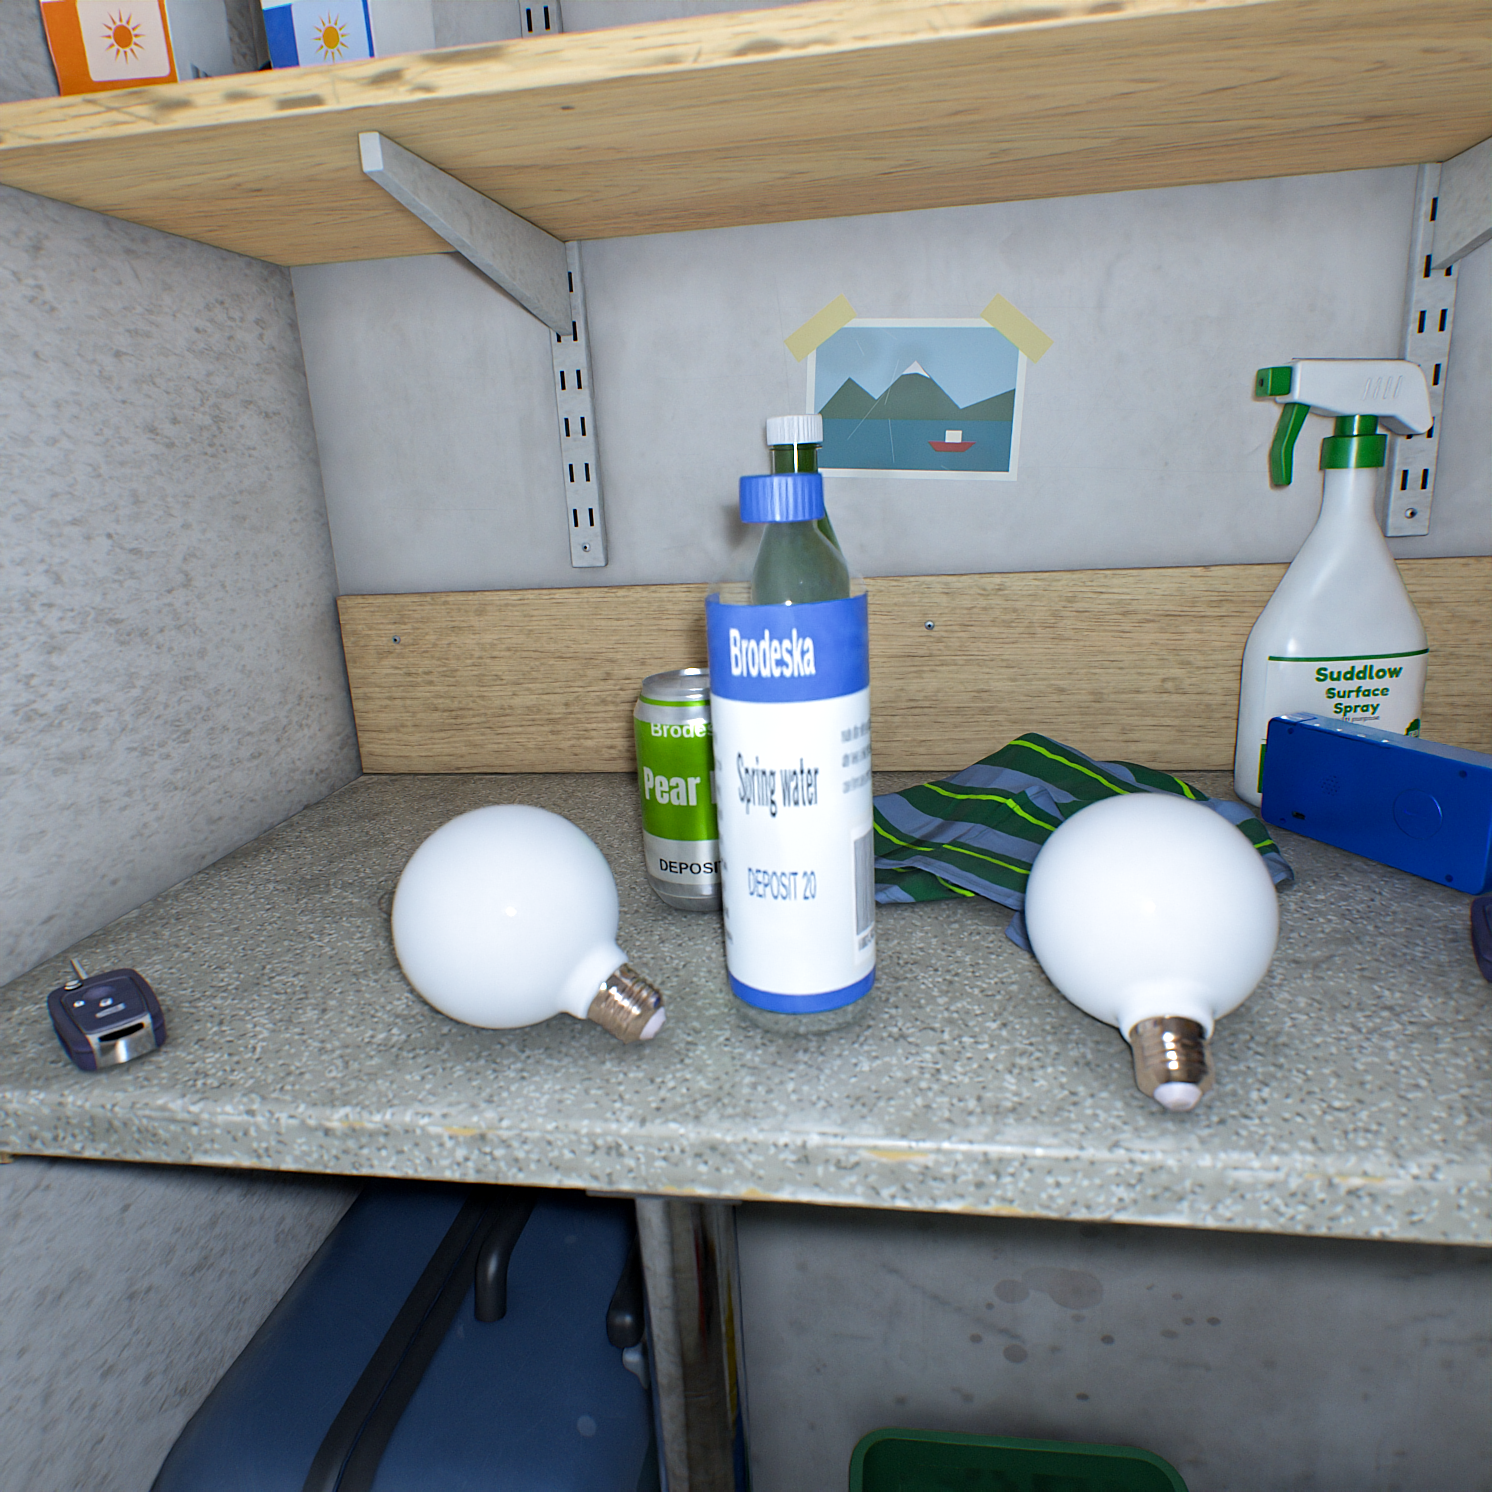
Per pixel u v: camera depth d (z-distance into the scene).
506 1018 0.417
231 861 0.666
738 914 0.426
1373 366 0.592
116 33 0.481
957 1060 0.406
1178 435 0.699
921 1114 0.374
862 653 0.402
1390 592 0.619
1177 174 0.619
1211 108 0.498
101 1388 0.577
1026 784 0.652
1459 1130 0.351
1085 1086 0.386
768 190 0.606
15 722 0.526
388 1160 0.397
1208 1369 0.889
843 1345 0.942
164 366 0.633
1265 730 0.642
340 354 0.772
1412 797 0.542
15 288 0.528
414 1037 0.444
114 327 0.594
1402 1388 0.865
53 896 0.548
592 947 0.422
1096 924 0.382
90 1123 0.416
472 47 0.423
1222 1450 0.909
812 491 0.391
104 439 0.586
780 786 0.399
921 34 0.396
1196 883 0.373
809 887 0.410
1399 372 0.593
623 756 0.807
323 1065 0.427
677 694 0.522
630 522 0.772
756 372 0.730
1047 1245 0.881
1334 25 0.404
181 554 0.646
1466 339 0.659
